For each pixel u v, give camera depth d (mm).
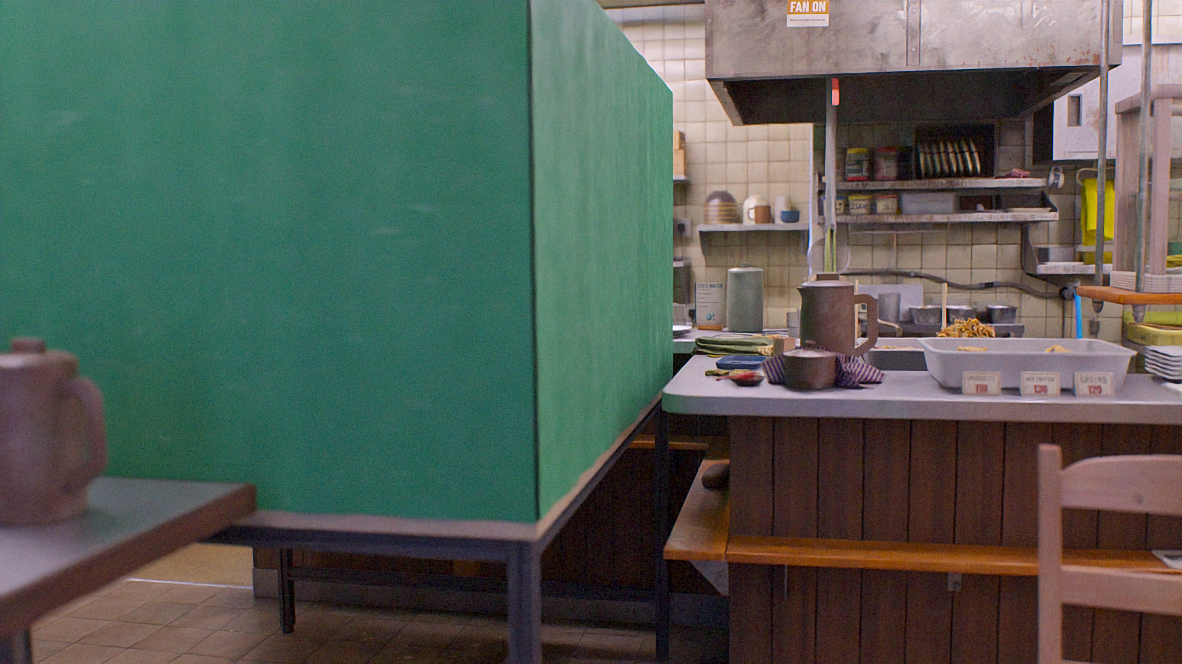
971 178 3862
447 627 3351
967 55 2881
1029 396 1942
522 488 1444
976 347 2201
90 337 1560
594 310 1826
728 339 2805
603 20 1879
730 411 2005
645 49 4923
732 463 2150
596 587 3082
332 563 3576
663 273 2762
